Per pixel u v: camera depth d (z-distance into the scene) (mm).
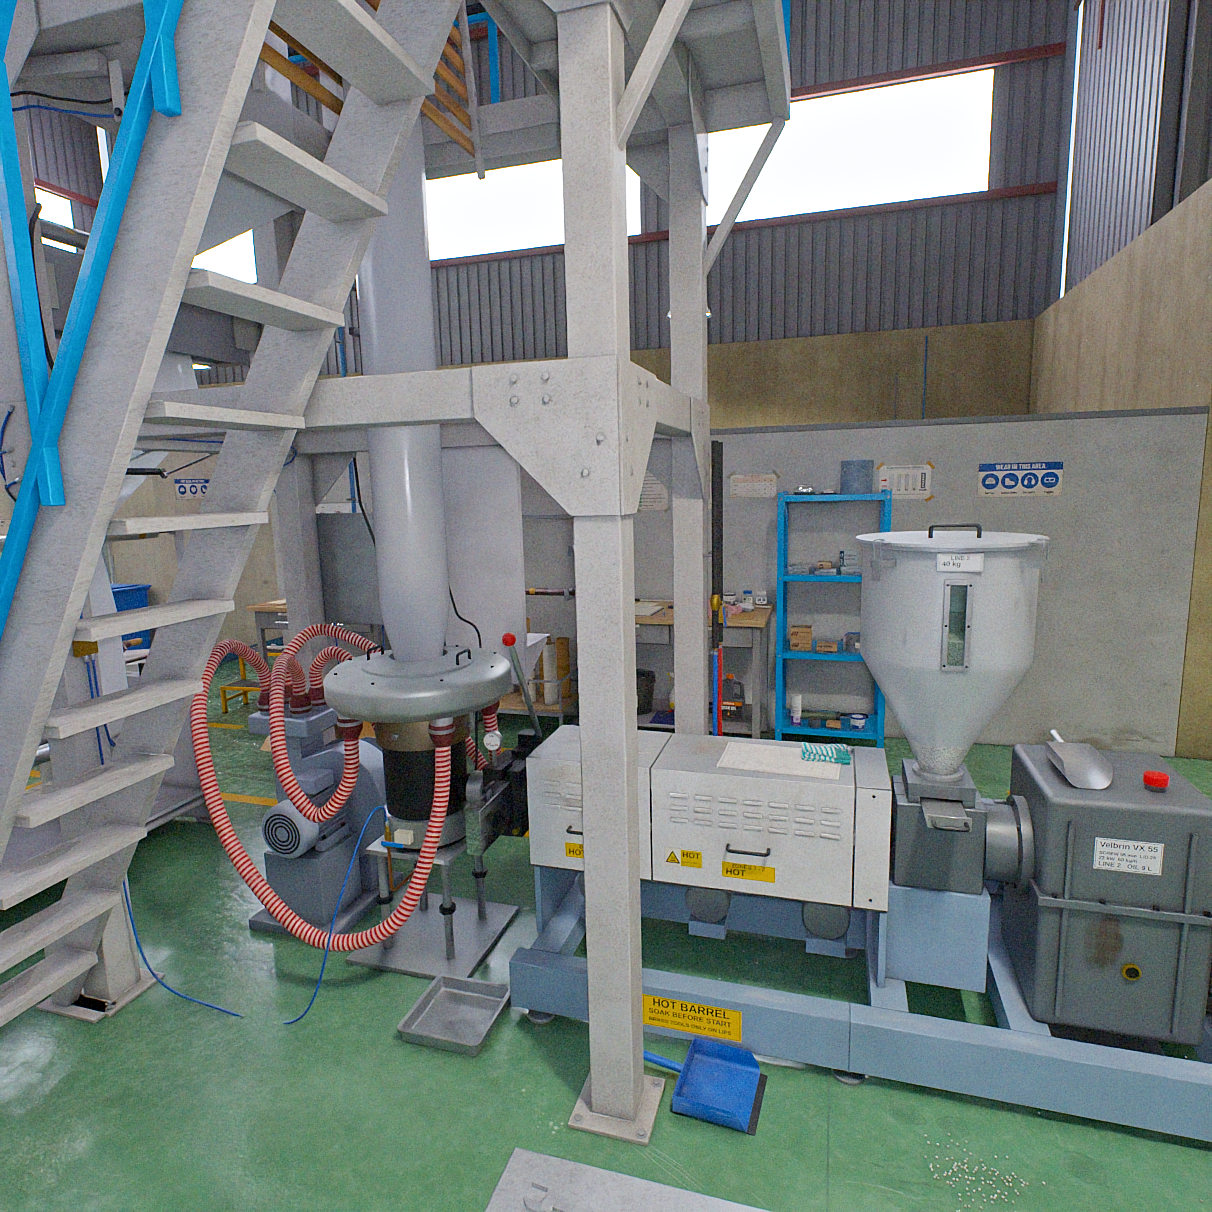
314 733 3119
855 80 8124
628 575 1844
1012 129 7865
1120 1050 1976
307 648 3503
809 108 8377
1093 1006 2026
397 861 3486
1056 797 1981
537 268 9567
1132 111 6095
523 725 5409
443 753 2524
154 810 3673
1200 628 4354
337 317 1800
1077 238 7441
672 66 2290
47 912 2266
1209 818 1875
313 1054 2307
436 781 2528
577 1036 2353
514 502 3110
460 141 2661
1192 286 4408
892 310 8457
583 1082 2172
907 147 8159
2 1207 1835
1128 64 6204
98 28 2030
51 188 10318
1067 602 4533
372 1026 2420
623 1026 1979
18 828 3512
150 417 1526
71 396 1524
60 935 2184
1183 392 4493
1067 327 6804
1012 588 1954
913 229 8289
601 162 1651
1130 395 5305
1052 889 2010
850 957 2699
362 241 1797
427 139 2879
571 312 1722
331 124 2985
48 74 2149
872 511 4776
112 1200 1846
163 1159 1956
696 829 2329
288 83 2732
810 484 4860
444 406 1853
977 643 1965
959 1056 2033
